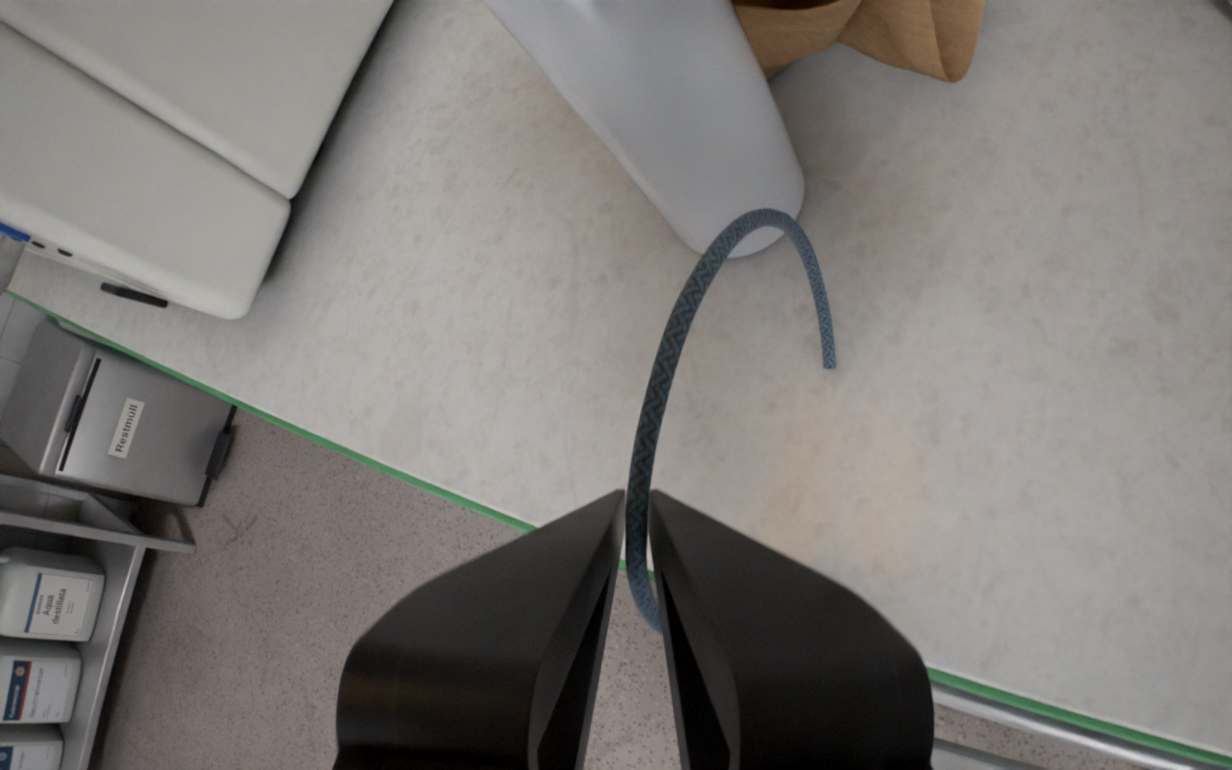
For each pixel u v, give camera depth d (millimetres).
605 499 134
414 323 308
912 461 212
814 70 262
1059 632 181
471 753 67
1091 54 218
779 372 237
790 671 69
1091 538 184
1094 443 190
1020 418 201
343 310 330
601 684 1156
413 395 298
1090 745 224
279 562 1521
